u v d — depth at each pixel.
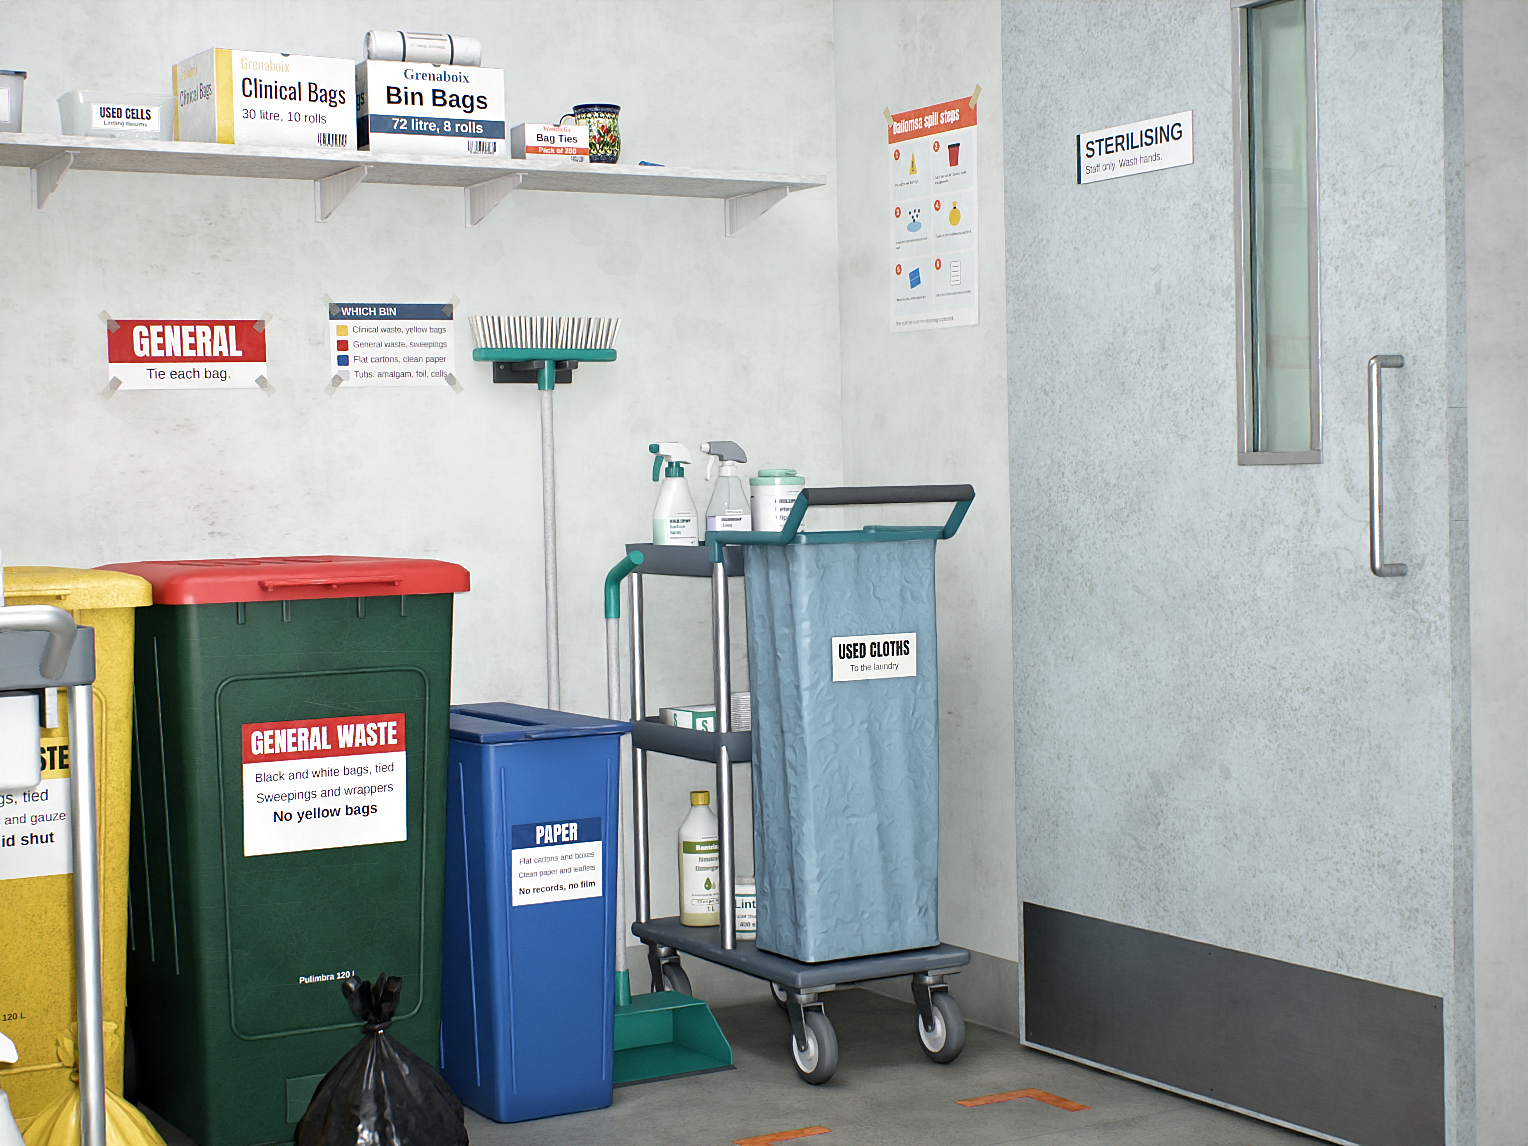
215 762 3.676
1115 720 4.138
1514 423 3.556
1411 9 3.498
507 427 4.597
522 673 4.622
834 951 4.210
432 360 4.517
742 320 4.848
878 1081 4.199
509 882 3.945
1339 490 3.658
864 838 4.238
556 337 4.573
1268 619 3.802
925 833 4.303
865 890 4.244
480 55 4.327
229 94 4.062
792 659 4.192
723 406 4.830
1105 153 4.103
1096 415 4.153
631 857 4.745
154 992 3.908
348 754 3.781
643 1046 4.480
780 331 4.892
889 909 4.267
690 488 4.796
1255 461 3.809
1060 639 4.262
